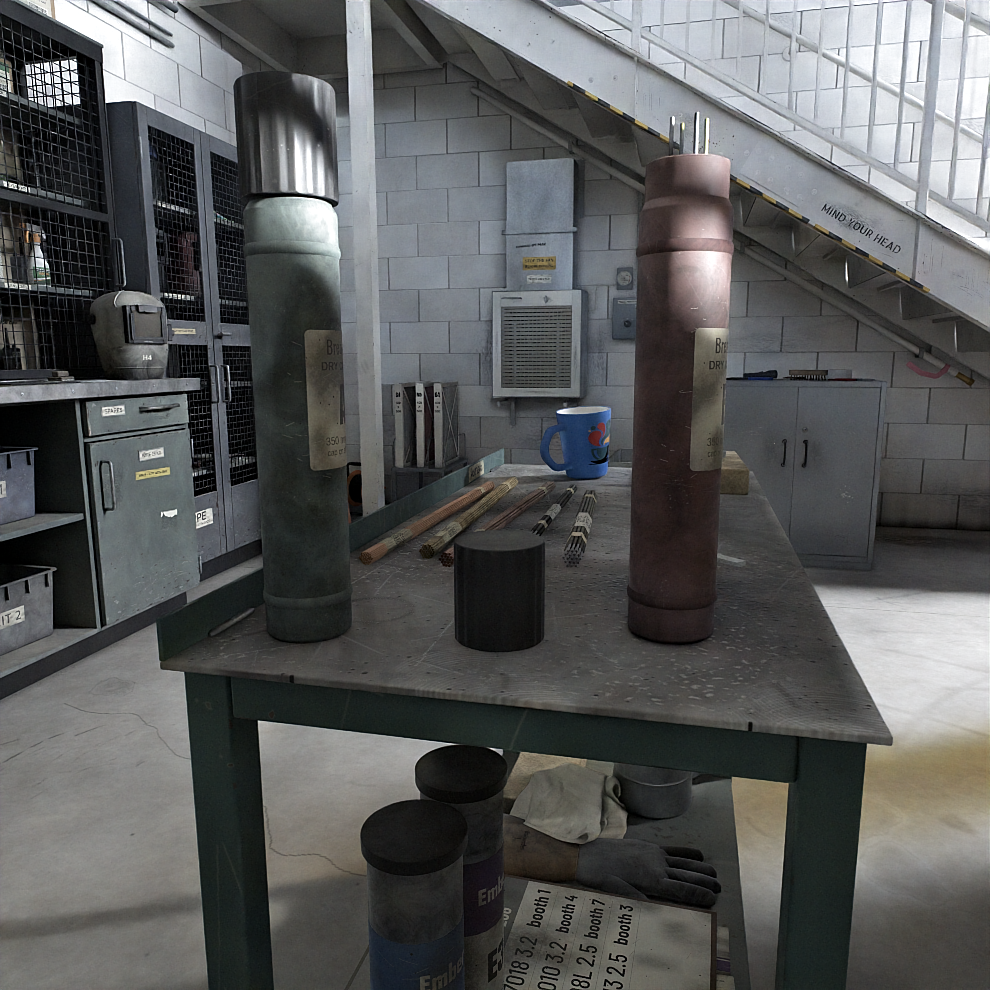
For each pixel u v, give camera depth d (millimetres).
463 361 5083
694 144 509
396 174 4980
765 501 1091
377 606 639
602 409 1316
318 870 1554
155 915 1430
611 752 470
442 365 5121
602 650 542
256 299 519
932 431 4494
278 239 506
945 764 1947
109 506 2642
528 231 4638
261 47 4519
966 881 1515
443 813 672
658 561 544
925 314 3925
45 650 2441
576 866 1146
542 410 5014
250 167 502
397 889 618
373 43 4798
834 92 4322
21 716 2225
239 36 4314
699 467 529
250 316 529
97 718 2211
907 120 4261
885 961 1316
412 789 1843
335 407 542
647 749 464
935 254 3346
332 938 1372
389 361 5204
